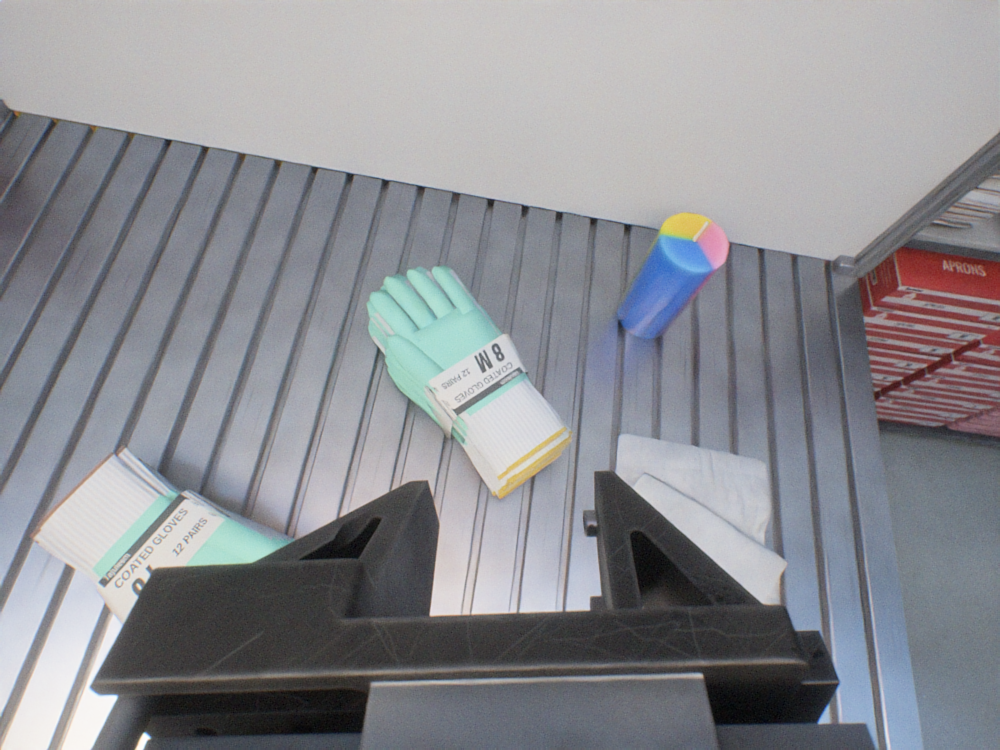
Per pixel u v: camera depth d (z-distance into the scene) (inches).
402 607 4.03
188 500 19.60
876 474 26.31
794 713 3.76
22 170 27.47
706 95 22.81
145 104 27.08
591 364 26.81
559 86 23.29
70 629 20.42
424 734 2.66
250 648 2.95
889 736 22.13
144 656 2.97
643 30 20.76
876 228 28.25
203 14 22.47
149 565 18.68
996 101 21.54
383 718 2.73
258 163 29.04
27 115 28.55
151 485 19.81
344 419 24.46
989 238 34.23
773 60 21.16
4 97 27.88
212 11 22.30
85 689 19.80
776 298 29.49
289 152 28.70
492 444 21.65
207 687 2.91
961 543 60.98
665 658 2.72
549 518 23.83
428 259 28.01
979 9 18.77
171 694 3.21
